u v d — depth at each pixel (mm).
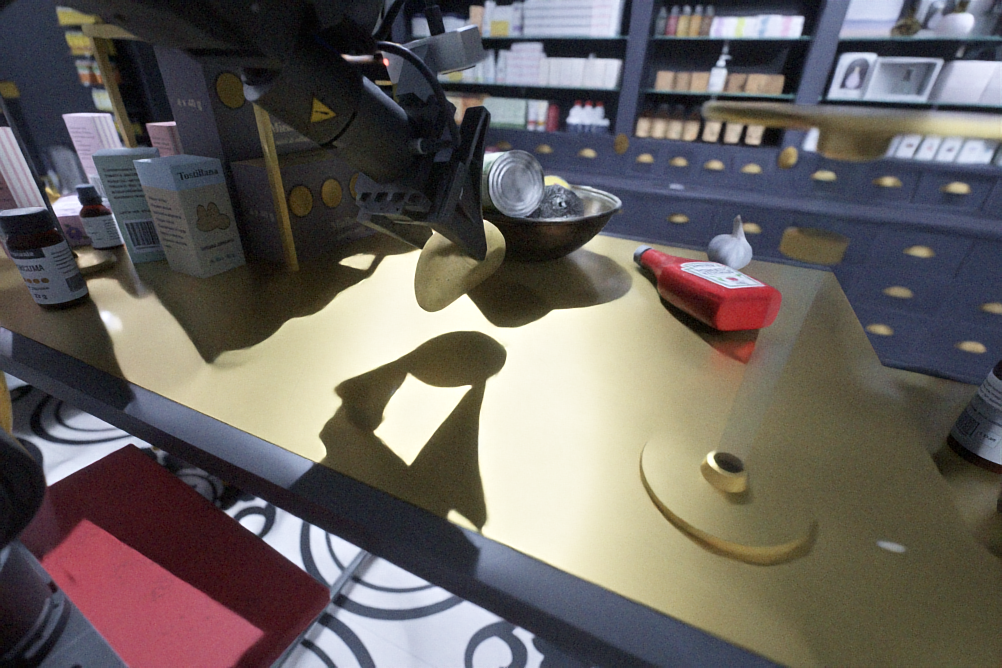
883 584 235
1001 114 2212
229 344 416
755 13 2426
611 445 317
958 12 1966
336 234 645
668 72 2495
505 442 316
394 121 319
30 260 436
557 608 218
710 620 216
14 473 196
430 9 339
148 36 235
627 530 258
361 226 688
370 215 395
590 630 210
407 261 617
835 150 185
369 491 275
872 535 260
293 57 259
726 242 608
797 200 2404
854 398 376
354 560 1307
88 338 417
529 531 255
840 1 2056
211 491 1573
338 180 624
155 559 287
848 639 210
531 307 506
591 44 2805
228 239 559
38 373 370
